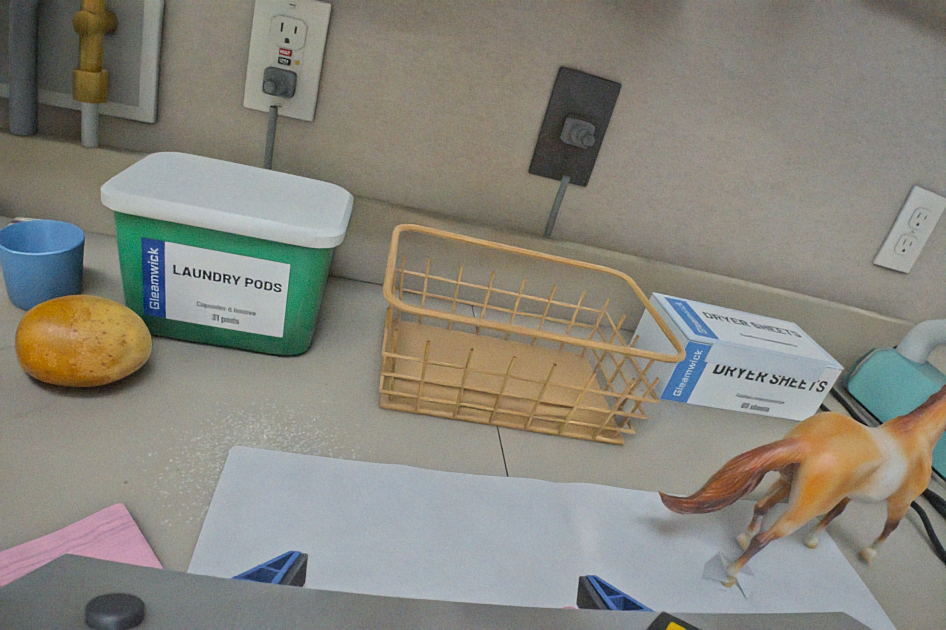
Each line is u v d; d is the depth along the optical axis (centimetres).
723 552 38.4
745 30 56.5
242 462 34.5
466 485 38.1
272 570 13.2
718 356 53.2
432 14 52.7
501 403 46.8
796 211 67.5
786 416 58.4
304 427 38.9
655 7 54.6
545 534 35.7
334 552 30.7
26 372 33.2
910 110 62.7
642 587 33.8
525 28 54.3
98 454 31.8
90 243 52.5
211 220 37.6
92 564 6.6
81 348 32.8
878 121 62.9
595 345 39.9
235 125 55.4
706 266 69.8
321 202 44.3
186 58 51.7
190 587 6.5
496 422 44.5
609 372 57.5
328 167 58.6
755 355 53.6
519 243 60.5
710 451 49.6
